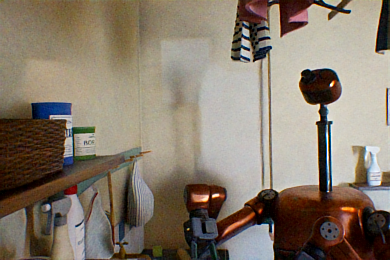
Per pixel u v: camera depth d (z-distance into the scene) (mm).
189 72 2248
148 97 2272
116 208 1713
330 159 1379
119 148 1786
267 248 2231
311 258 874
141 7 2264
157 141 2273
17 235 874
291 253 919
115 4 1768
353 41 2163
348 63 2168
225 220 1435
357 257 925
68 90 1190
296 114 2200
